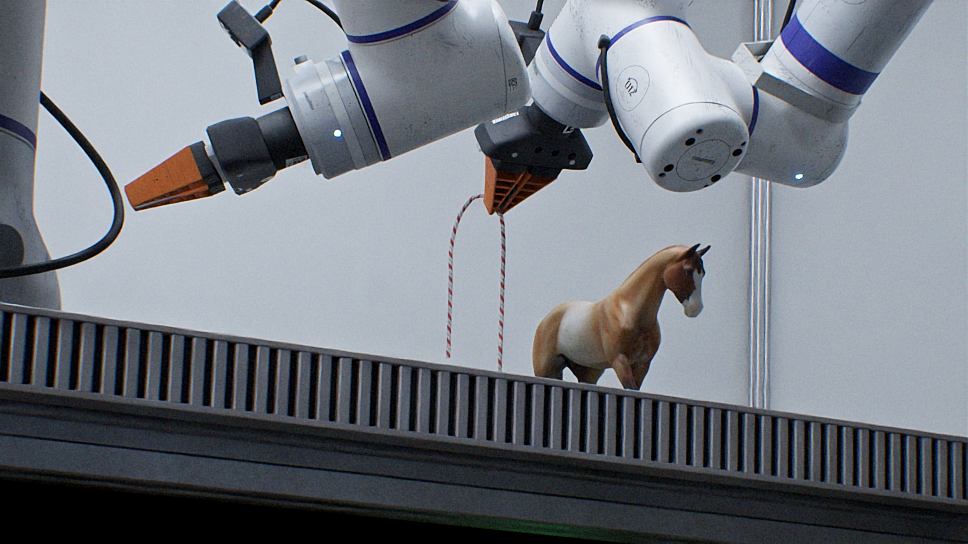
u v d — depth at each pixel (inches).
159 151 112.85
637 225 125.73
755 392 127.04
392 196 118.70
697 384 126.08
